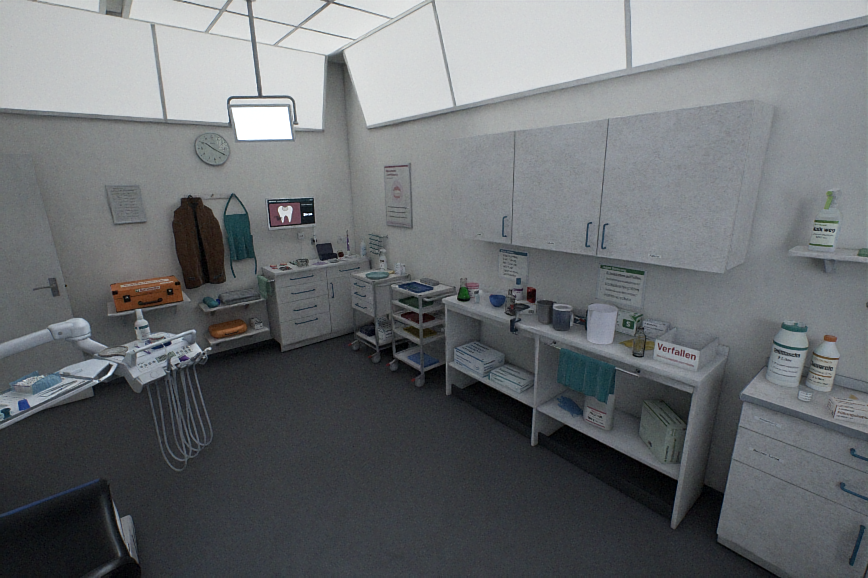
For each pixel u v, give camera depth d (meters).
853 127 1.605
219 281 3.975
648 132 1.896
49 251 3.133
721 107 1.665
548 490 2.346
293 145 4.306
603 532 2.062
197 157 3.771
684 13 1.890
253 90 3.844
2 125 2.958
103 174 3.368
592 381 2.206
